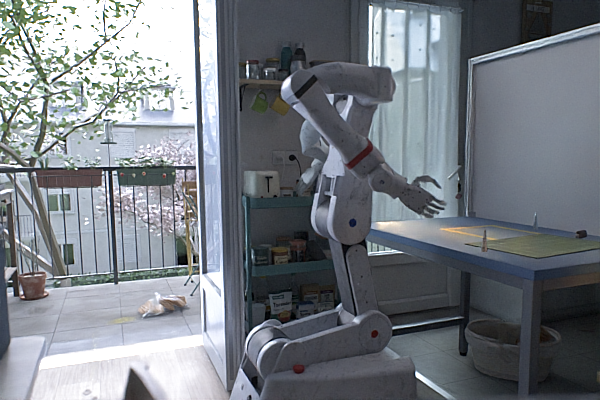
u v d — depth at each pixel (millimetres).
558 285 1407
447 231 2067
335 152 1727
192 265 4461
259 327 1775
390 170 1512
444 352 2696
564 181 2050
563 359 2590
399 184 1491
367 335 1748
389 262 3259
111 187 4121
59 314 3416
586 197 1960
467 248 1680
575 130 1990
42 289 3830
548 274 1372
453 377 2389
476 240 1839
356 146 1442
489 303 3335
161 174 4087
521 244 1732
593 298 3245
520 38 3519
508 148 2324
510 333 2590
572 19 3687
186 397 2211
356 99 1631
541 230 2073
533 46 2124
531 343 1389
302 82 1368
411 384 1626
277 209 2955
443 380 2358
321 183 1785
